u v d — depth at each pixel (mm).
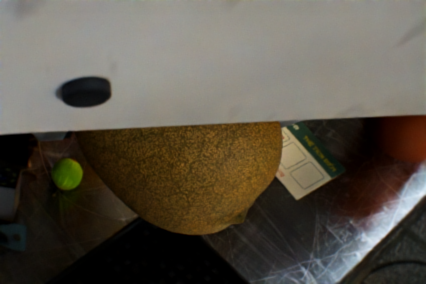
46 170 528
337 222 553
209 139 154
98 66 85
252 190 160
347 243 544
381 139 601
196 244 513
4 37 74
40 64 82
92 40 78
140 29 78
